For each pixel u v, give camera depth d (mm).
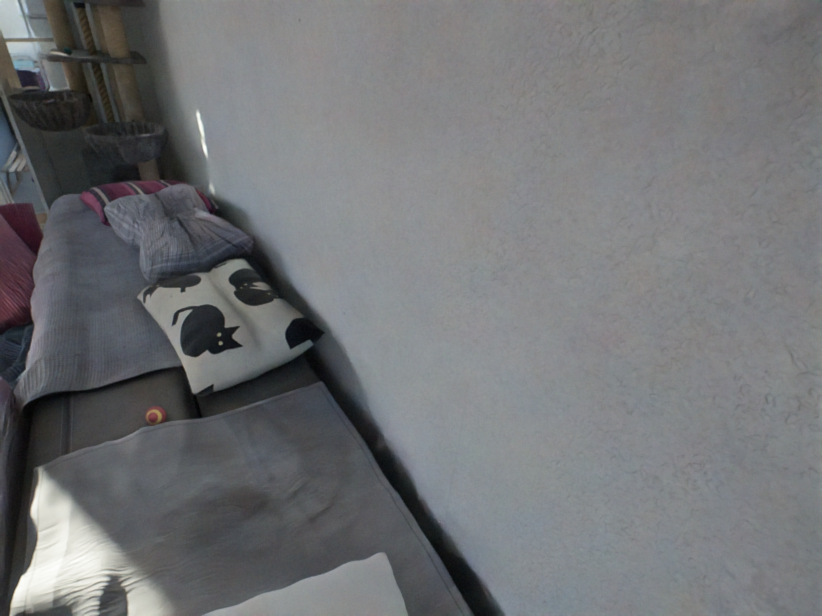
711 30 277
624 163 345
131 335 1117
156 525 700
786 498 301
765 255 279
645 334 363
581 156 376
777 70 254
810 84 243
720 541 348
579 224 393
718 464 336
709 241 305
